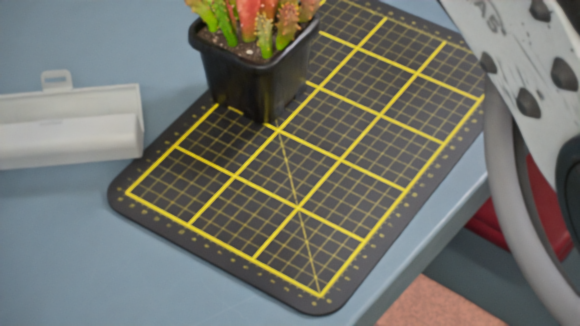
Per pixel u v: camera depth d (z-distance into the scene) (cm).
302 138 77.6
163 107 80.3
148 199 74.2
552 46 21.2
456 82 81.0
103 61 83.7
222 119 79.0
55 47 84.8
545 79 22.2
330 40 84.3
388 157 76.3
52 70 83.1
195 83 81.9
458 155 76.3
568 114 22.1
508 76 23.7
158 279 70.2
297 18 73.1
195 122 78.8
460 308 134.0
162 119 79.5
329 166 75.8
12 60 83.9
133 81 82.2
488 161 28.6
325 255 70.8
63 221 73.5
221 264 70.5
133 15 87.1
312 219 72.8
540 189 141.5
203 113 79.4
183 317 68.3
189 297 69.2
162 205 73.8
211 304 68.9
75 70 83.1
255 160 76.3
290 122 78.7
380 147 76.9
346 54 83.3
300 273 69.9
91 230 72.9
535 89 22.8
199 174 75.6
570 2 20.1
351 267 70.2
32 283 70.2
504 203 28.2
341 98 80.2
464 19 24.2
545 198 140.5
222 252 71.1
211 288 69.7
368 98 80.1
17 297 69.5
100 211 74.0
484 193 76.5
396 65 82.4
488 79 28.8
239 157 76.5
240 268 70.3
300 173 75.5
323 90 80.7
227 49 75.5
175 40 85.1
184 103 80.6
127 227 73.0
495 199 28.4
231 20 74.5
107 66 83.3
